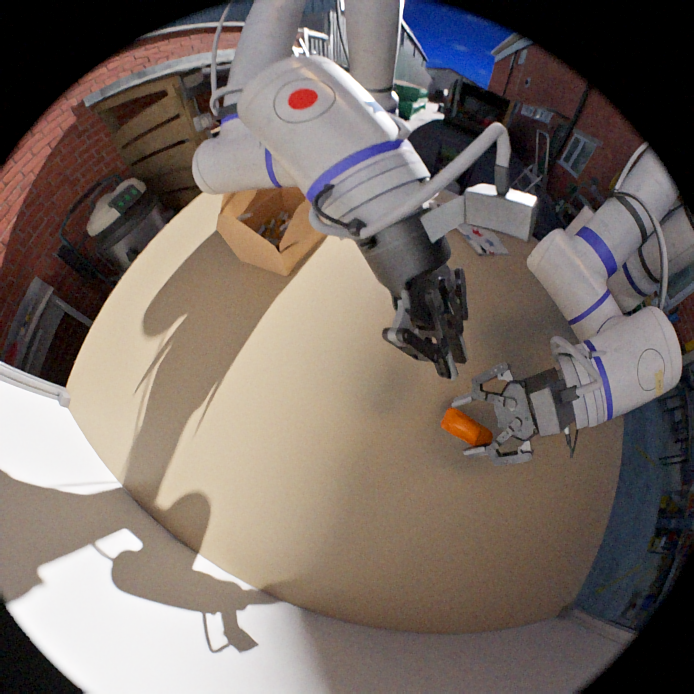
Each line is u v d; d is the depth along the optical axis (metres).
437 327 0.189
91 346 0.439
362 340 0.420
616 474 0.303
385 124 0.082
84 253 0.699
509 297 0.456
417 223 0.130
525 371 0.402
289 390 0.397
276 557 0.317
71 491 0.191
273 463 0.363
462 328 0.213
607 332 0.117
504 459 0.240
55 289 0.587
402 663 0.163
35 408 0.232
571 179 1.367
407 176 0.102
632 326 0.082
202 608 0.184
